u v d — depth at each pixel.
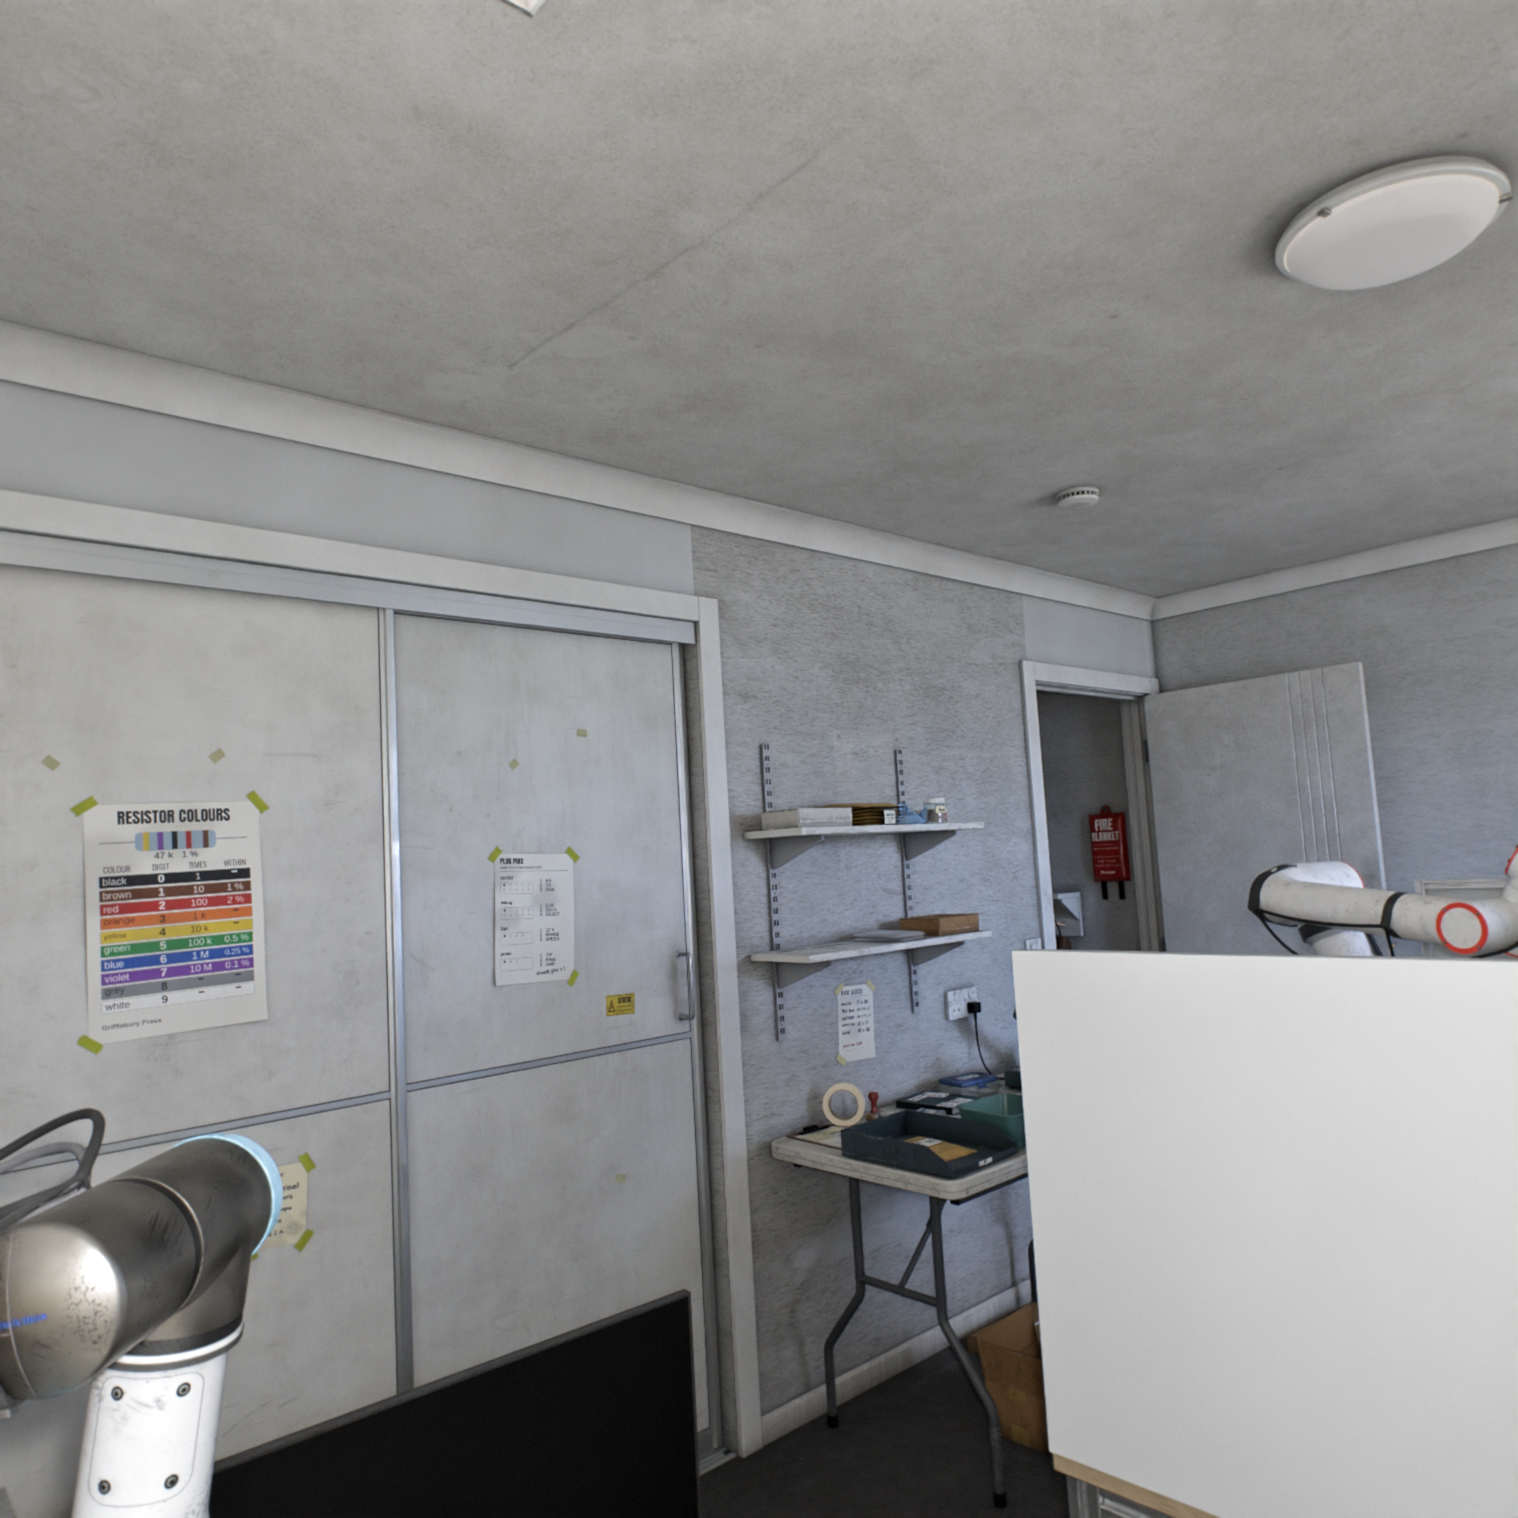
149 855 2.008
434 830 2.426
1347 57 1.404
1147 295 1.990
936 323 2.051
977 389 2.356
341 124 1.424
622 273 1.818
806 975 2.883
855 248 1.782
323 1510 1.722
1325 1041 1.079
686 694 2.937
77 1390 1.852
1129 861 4.632
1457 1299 0.995
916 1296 2.637
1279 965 1.112
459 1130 2.392
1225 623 4.348
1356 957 1.071
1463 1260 0.992
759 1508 2.499
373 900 2.279
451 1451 1.861
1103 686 4.240
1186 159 1.597
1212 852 4.237
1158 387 2.398
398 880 2.310
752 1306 2.780
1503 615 3.653
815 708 3.186
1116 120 1.501
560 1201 2.538
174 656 2.073
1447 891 2.438
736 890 2.913
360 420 2.300
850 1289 3.038
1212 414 2.569
